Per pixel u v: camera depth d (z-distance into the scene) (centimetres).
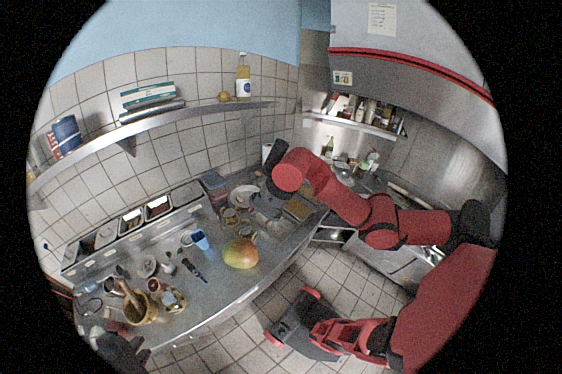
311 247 142.9
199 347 51.1
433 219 14.6
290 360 48.1
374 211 23.6
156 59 31.7
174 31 28.2
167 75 39.6
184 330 23.9
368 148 118.2
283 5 45.1
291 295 99.2
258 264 49.8
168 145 57.2
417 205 93.8
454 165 52.9
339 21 34.0
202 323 27.9
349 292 94.1
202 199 63.3
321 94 99.9
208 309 32.6
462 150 41.1
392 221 19.3
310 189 89.8
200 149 72.0
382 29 23.0
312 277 113.2
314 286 105.0
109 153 35.1
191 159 70.6
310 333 54.0
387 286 87.6
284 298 97.0
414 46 17.3
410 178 101.5
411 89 32.3
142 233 44.0
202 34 37.1
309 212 73.5
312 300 80.1
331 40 44.4
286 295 99.4
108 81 21.3
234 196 82.8
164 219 51.1
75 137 13.4
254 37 53.5
